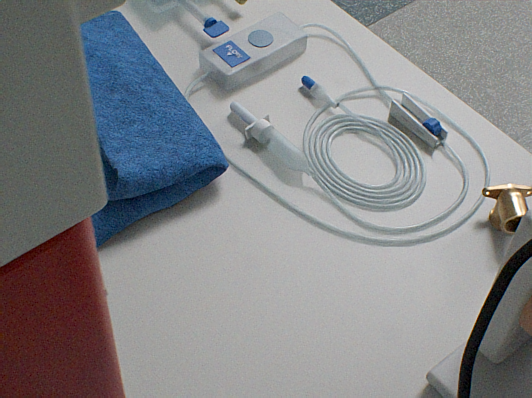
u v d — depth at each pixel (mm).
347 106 807
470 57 2207
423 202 740
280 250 703
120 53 798
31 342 155
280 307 670
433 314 672
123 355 639
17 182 126
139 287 676
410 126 787
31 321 151
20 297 144
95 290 162
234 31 865
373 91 820
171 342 647
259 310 667
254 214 724
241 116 779
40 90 117
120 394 200
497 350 613
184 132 733
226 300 672
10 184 125
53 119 122
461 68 2180
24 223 133
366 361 644
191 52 843
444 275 694
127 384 625
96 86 766
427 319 669
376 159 768
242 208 728
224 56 811
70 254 147
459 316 671
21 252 137
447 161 770
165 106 756
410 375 638
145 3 885
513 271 510
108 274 682
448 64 2187
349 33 870
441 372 623
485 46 2235
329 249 705
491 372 625
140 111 749
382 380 635
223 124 786
